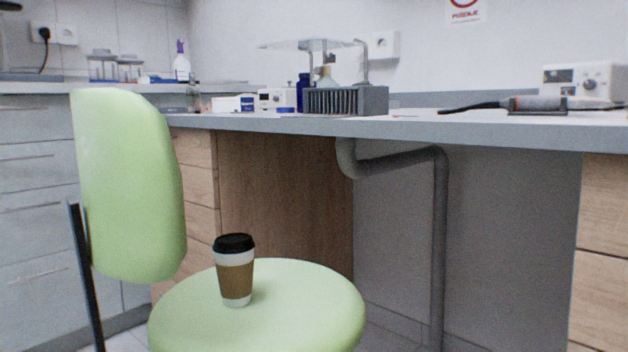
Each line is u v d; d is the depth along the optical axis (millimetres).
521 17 1038
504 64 1081
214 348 525
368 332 1456
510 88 1079
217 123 951
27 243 1206
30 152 1189
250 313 610
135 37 1955
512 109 664
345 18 1425
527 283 1115
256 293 676
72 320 1318
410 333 1397
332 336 556
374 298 1502
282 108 1052
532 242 1091
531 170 1069
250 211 1153
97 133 434
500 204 1137
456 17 1152
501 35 1077
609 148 434
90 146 448
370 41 1316
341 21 1439
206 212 1098
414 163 1026
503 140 509
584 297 494
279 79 1704
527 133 488
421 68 1249
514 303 1146
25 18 1638
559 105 638
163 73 2073
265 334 552
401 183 1354
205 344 533
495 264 1169
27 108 1143
